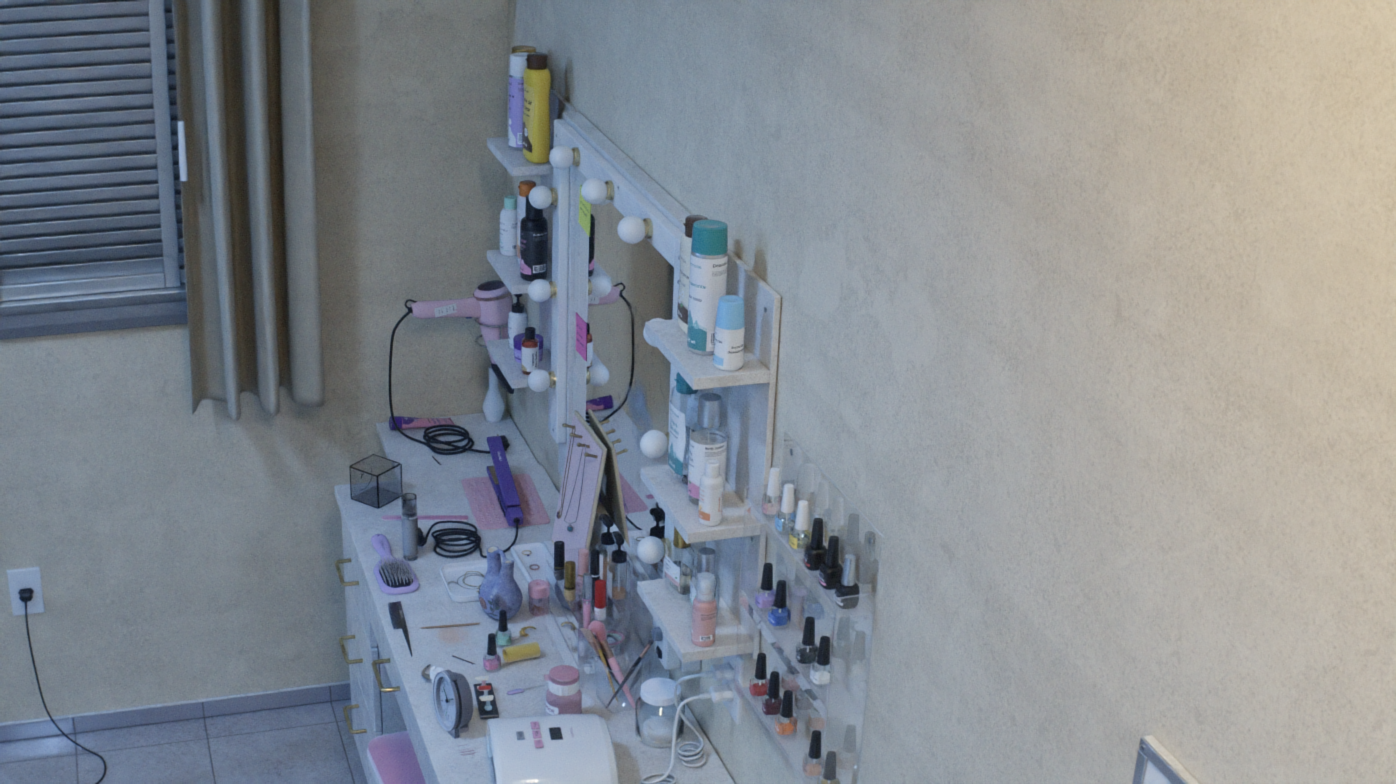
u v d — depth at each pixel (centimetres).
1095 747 177.1
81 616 409.0
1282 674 146.3
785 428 251.7
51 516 397.4
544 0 357.3
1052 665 184.3
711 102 268.4
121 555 406.7
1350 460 135.6
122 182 384.3
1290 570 144.2
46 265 385.8
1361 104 130.3
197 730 423.9
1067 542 179.3
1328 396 137.6
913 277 207.9
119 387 391.5
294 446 410.7
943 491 205.5
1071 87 170.3
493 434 410.3
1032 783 190.5
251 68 358.4
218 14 352.5
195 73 365.0
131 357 389.8
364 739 382.8
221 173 362.9
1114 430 168.9
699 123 274.5
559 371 351.9
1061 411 178.2
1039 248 179.3
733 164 261.8
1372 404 132.5
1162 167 156.9
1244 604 150.8
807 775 243.1
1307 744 143.5
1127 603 169.2
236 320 391.0
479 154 398.6
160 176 385.6
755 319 255.6
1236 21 144.1
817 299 236.2
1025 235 181.8
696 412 271.8
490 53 390.5
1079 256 172.0
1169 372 159.0
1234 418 150.0
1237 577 151.5
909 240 208.0
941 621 209.0
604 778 275.5
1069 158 172.0
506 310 391.6
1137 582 167.2
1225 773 155.3
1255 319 145.9
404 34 382.6
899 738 223.4
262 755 415.9
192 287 383.4
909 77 203.7
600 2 319.6
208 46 352.8
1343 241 134.0
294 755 416.7
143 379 392.6
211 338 388.2
